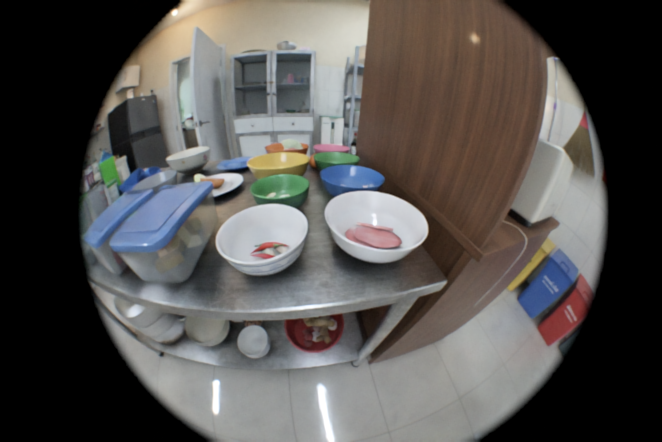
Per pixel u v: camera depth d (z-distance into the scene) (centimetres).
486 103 15.4
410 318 36.4
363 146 64.3
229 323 55.9
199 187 22.3
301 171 40.2
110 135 76.9
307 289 18.8
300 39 148.8
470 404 38.8
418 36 23.5
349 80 190.2
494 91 13.7
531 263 80.8
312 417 42.2
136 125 99.8
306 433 34.8
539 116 9.2
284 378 56.3
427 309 29.6
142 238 11.3
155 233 12.4
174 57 107.6
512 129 12.9
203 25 97.0
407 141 34.9
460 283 24.8
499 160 15.5
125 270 13.7
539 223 26.4
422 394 50.4
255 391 47.8
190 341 43.7
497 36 9.3
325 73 180.2
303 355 50.9
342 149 68.9
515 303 86.7
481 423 25.0
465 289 27.9
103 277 9.8
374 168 56.4
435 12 16.5
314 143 230.1
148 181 31.6
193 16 78.5
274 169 35.0
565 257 61.9
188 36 97.6
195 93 101.9
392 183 44.6
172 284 15.4
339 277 20.6
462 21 12.8
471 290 30.0
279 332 57.2
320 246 25.2
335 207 26.5
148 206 16.2
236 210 31.7
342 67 179.1
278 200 25.9
